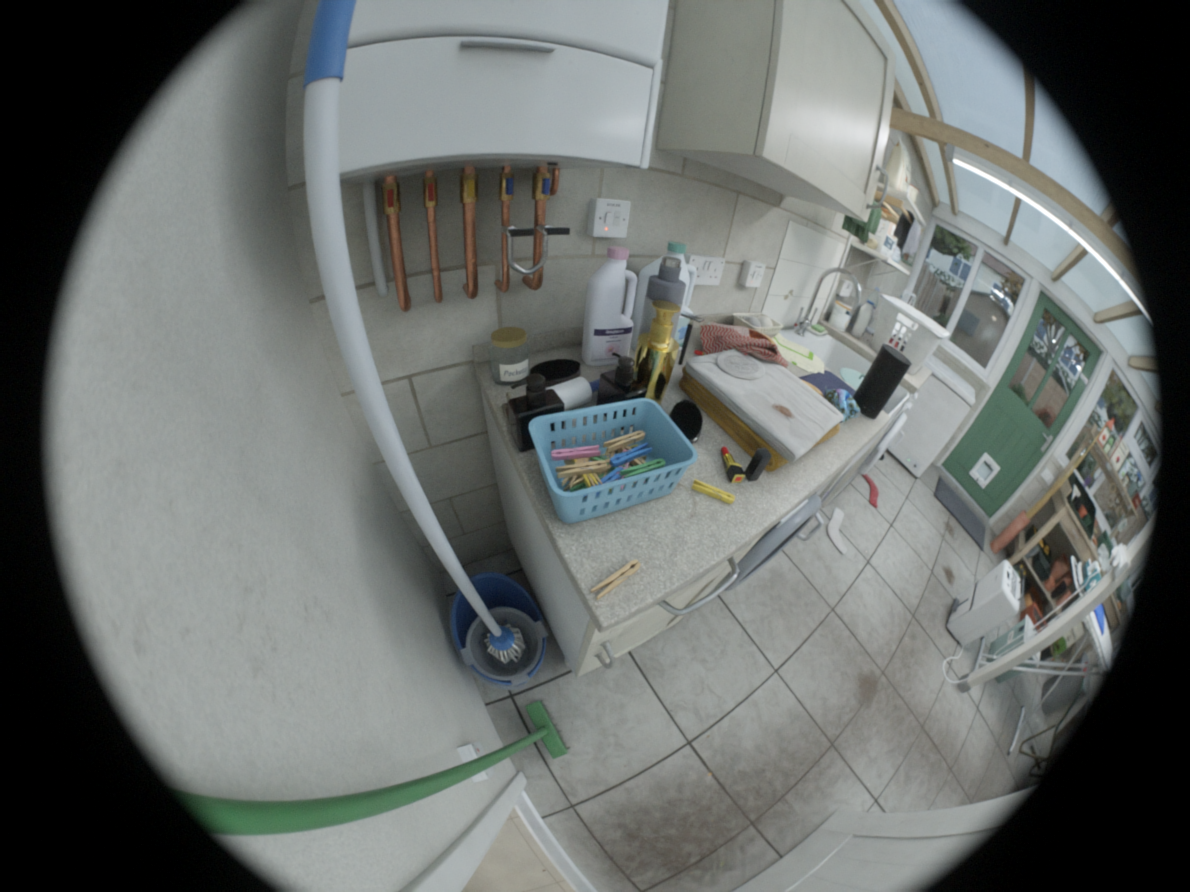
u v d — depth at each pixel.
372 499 0.646
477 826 0.233
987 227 1.011
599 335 0.692
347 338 0.180
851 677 0.904
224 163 0.103
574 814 0.572
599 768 0.711
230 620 0.114
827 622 1.123
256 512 0.206
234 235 0.170
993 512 1.526
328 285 0.152
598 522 0.442
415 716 0.354
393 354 0.603
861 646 1.011
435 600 0.914
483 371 0.691
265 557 0.198
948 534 1.482
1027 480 1.161
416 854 0.103
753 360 0.711
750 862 0.363
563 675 0.961
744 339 0.771
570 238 0.639
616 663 1.012
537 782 0.651
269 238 0.257
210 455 0.149
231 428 0.188
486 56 0.170
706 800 0.607
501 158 0.293
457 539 1.103
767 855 0.372
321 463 0.412
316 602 0.263
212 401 0.159
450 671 0.689
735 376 0.645
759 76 0.291
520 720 0.816
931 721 0.604
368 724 0.225
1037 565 0.803
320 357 0.483
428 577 0.953
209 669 0.067
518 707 0.851
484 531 1.152
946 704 0.637
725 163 0.555
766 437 0.534
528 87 0.215
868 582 1.265
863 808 0.408
